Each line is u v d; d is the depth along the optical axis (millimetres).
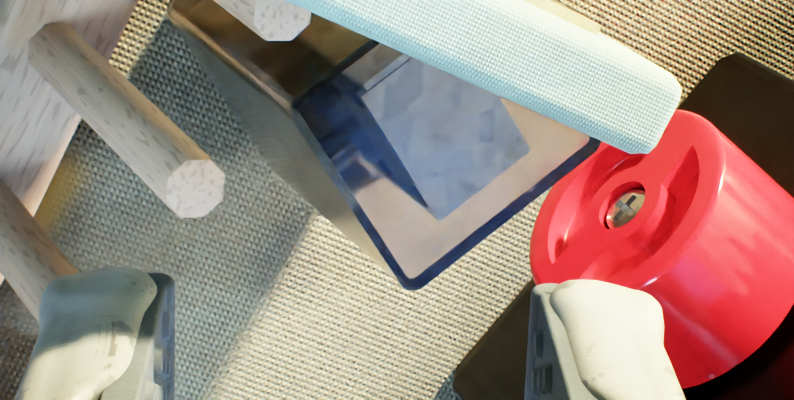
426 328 395
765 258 347
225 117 365
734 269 343
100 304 233
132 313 232
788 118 379
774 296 348
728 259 342
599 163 365
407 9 218
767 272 347
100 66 316
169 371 240
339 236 381
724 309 345
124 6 336
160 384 238
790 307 350
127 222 364
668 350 349
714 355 349
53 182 356
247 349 381
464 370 397
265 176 372
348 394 393
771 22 403
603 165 366
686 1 394
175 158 285
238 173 369
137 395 216
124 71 355
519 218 395
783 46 406
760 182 351
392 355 394
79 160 357
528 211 395
